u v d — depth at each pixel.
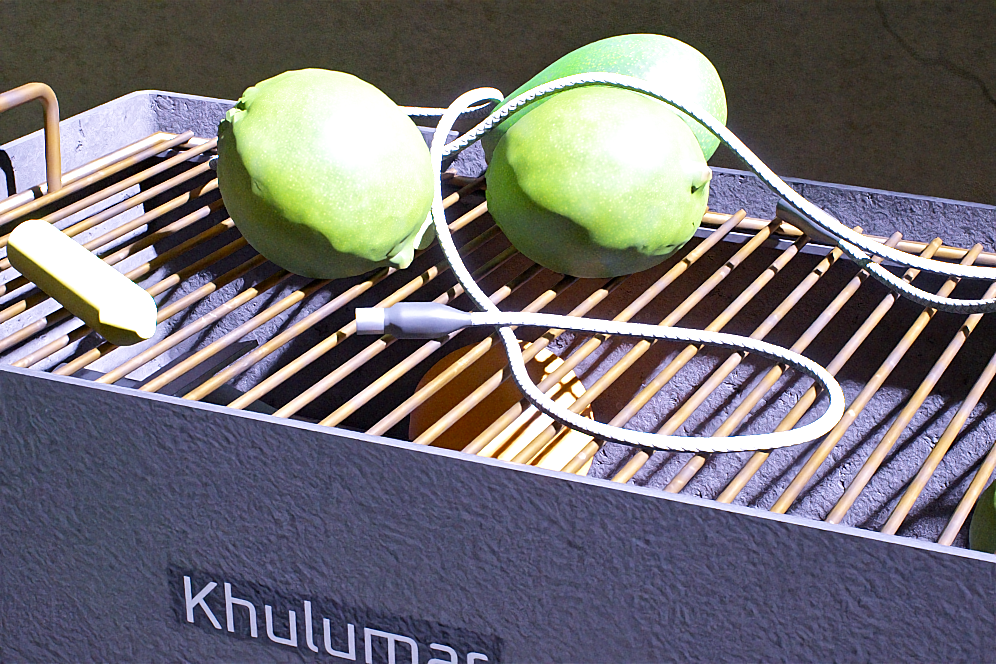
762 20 0.905
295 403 0.621
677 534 0.545
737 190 0.809
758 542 0.537
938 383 0.796
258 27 0.997
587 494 0.551
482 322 0.667
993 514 0.721
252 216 0.697
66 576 0.631
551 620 0.570
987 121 0.881
